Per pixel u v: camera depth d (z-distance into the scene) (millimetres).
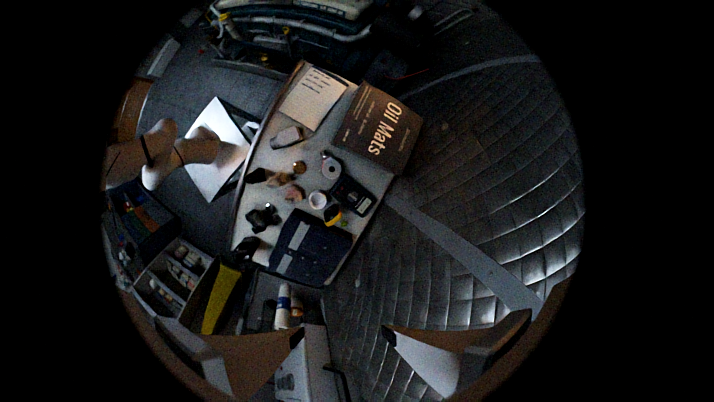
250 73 926
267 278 640
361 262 553
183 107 804
